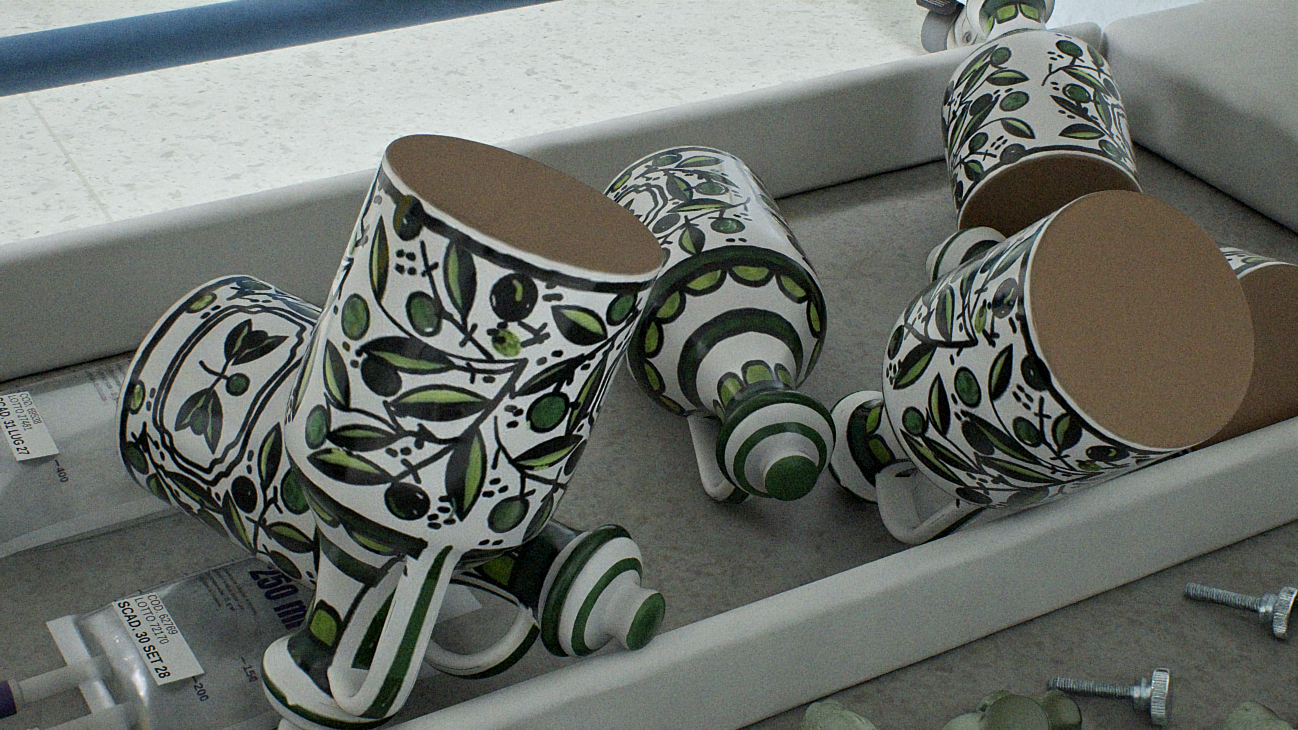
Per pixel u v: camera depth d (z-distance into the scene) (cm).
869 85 101.3
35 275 82.6
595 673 61.8
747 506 78.3
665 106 177.4
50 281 83.1
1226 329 63.3
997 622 70.8
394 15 102.5
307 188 87.8
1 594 72.1
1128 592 74.1
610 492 78.9
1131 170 89.6
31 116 171.6
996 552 68.8
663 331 78.6
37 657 69.1
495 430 54.8
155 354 66.8
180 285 86.4
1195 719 67.9
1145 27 107.8
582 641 62.1
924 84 103.2
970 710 68.0
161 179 161.5
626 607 61.6
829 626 66.0
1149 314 62.2
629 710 62.9
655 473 80.1
